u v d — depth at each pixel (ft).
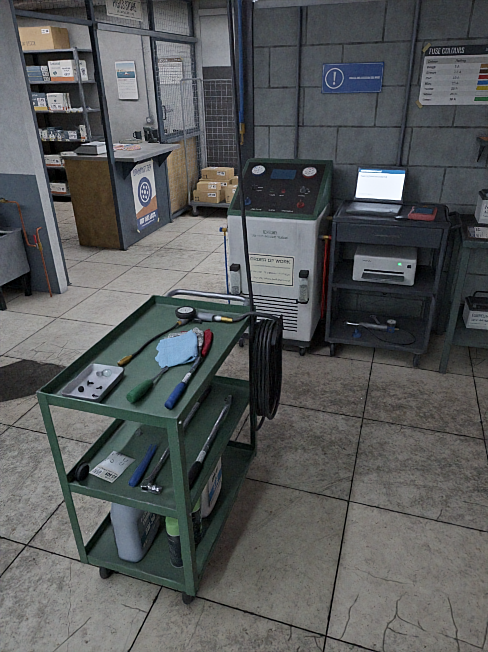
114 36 21.323
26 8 21.437
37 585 5.860
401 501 6.890
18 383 9.798
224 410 6.121
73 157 16.347
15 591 5.797
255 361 5.990
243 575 5.919
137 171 17.406
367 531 6.451
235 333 5.763
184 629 5.357
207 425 6.019
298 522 6.602
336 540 6.336
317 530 6.480
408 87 9.307
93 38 14.199
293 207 9.161
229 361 10.363
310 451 7.839
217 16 19.741
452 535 6.370
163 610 5.552
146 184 18.122
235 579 5.875
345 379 9.664
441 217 9.027
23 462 7.749
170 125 19.442
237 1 9.582
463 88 9.096
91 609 5.581
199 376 4.951
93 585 5.844
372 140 9.984
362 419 8.558
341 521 6.603
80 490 5.032
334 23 9.276
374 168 9.731
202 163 21.613
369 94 9.628
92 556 5.694
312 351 10.667
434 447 7.866
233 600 5.641
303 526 6.542
